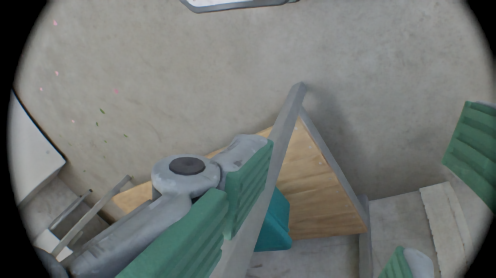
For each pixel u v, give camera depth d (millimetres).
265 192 364
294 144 656
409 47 580
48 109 1402
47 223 1897
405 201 839
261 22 673
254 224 316
